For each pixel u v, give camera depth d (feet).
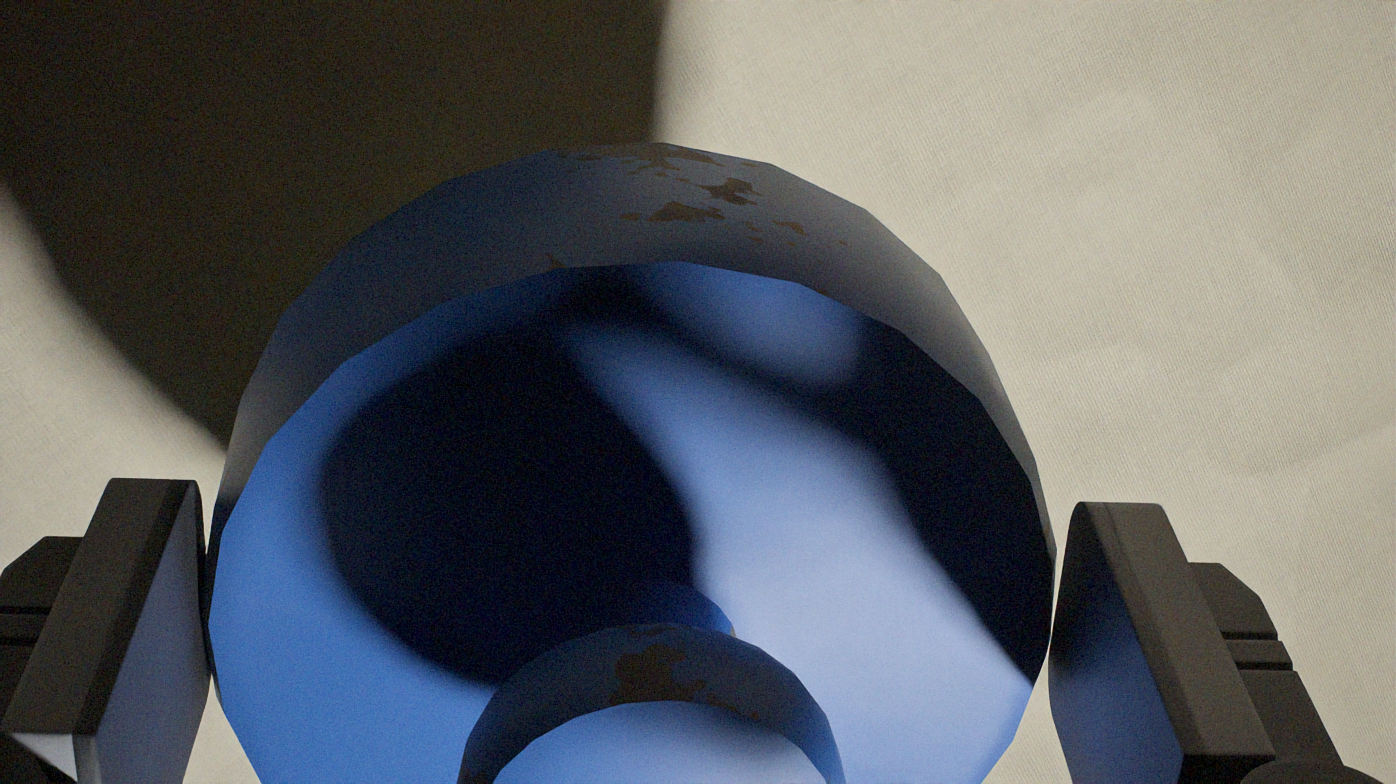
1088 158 0.831
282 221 0.690
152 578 0.492
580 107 0.727
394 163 0.702
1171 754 0.461
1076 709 0.552
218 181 0.677
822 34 0.763
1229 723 0.462
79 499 0.683
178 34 0.659
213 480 0.702
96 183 0.659
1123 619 0.506
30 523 0.677
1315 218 0.894
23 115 0.644
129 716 0.470
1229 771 0.454
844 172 0.782
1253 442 0.911
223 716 0.725
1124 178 0.842
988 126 0.806
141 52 0.655
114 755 0.456
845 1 0.764
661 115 0.742
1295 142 0.878
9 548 0.676
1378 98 0.892
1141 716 0.487
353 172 0.696
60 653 0.463
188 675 0.539
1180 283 0.869
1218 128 0.857
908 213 0.800
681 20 0.736
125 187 0.664
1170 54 0.836
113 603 0.482
